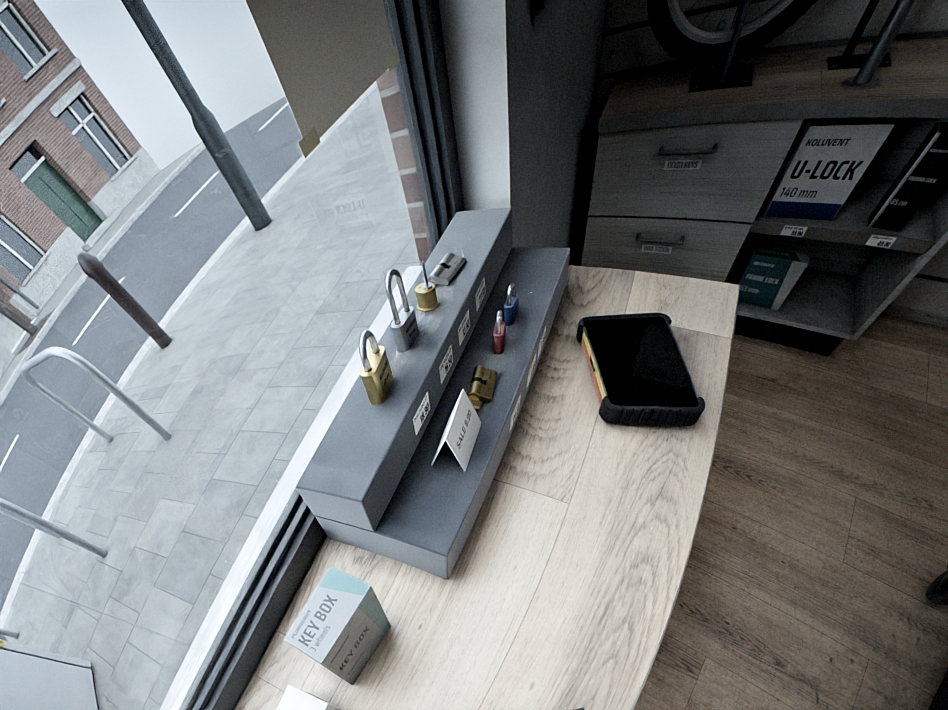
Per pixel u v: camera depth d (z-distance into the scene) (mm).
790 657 425
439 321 323
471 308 322
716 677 550
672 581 274
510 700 383
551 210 363
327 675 519
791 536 408
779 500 419
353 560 514
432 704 436
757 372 396
